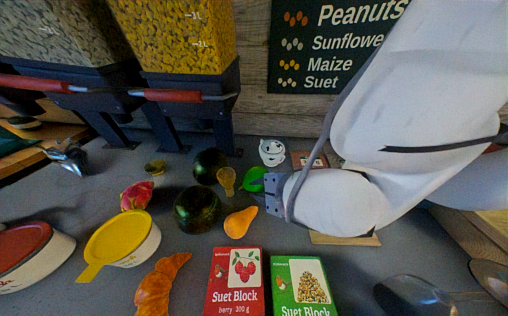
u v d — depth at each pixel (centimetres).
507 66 9.6
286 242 42.2
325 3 43.6
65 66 33.5
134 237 36.0
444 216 45.2
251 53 53.4
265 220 46.7
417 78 10.6
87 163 63.2
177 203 37.9
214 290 32.7
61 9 29.5
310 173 18.5
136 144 74.9
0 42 33.2
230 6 36.0
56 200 53.9
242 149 71.0
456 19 9.8
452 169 14.3
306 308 30.7
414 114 10.8
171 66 31.0
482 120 11.2
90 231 46.0
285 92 60.2
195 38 27.4
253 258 36.5
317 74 54.8
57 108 80.5
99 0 34.6
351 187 15.0
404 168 13.7
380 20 45.0
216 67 30.1
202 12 25.1
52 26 29.9
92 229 46.3
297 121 69.2
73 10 30.8
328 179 15.9
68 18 30.1
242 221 40.5
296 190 18.0
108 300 35.4
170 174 61.0
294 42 49.5
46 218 49.6
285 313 30.2
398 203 17.0
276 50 51.4
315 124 69.2
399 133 11.3
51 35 30.8
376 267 38.4
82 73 34.4
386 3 43.1
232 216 41.0
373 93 12.1
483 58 9.5
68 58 33.0
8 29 31.5
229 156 67.7
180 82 32.5
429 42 10.3
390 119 11.4
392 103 11.3
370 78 12.7
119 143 72.1
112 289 36.6
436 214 46.8
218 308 30.8
